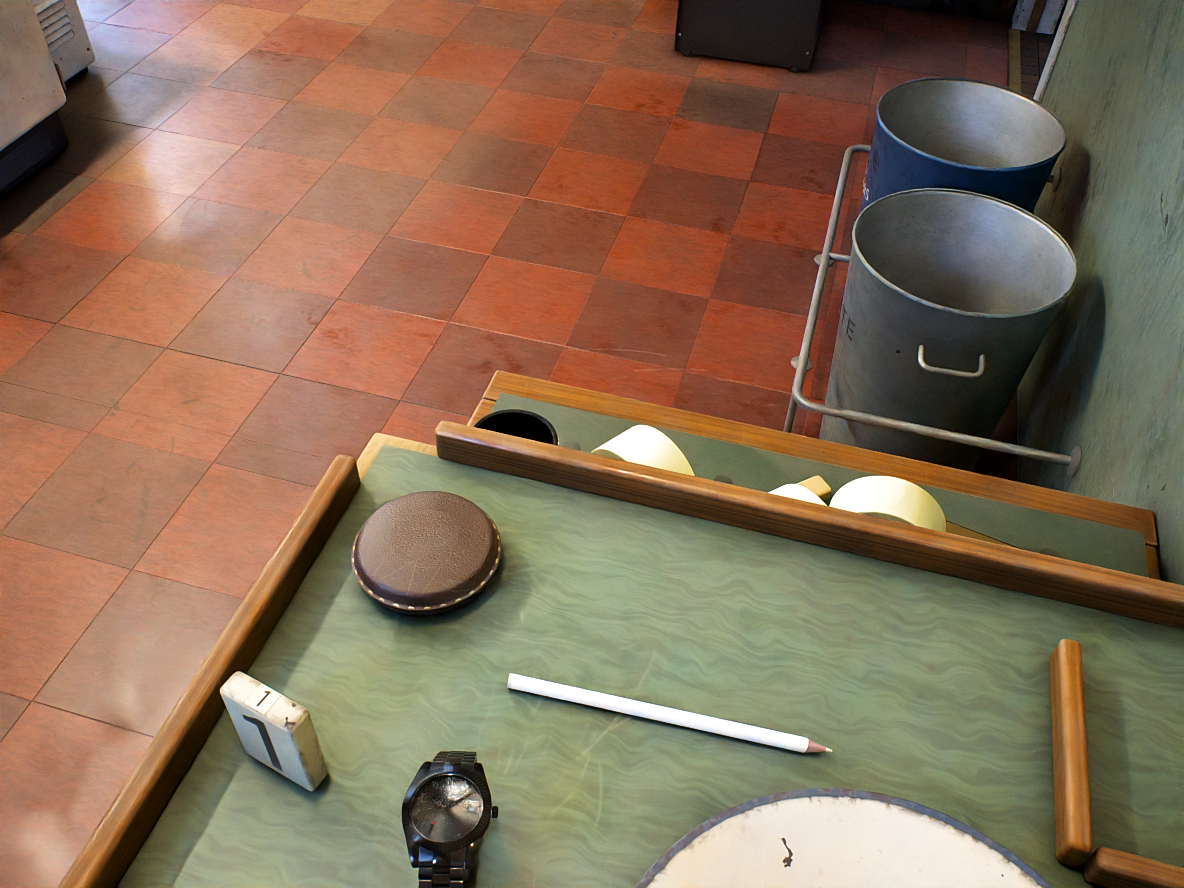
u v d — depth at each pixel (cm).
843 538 62.6
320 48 273.7
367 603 59.8
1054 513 102.6
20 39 208.1
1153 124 139.1
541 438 93.9
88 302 195.7
